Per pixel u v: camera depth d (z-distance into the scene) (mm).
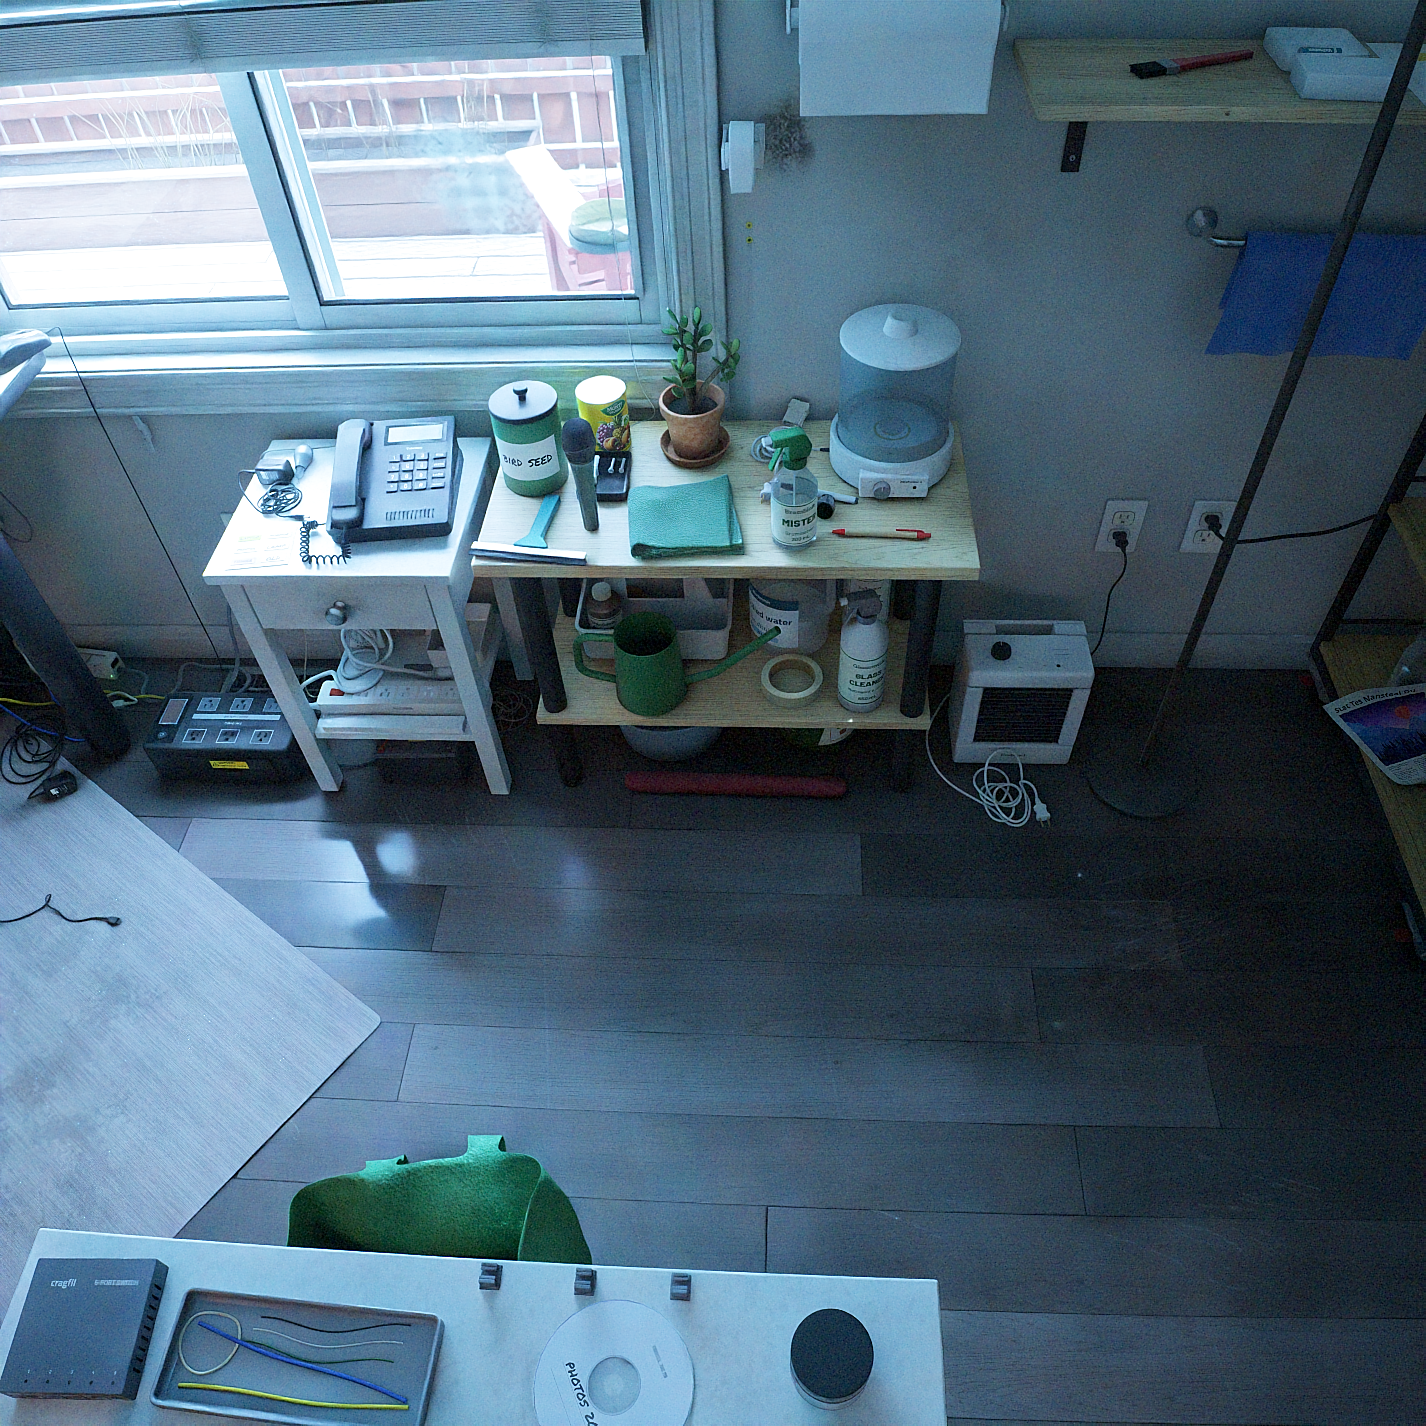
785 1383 821
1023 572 2057
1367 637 2035
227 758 2054
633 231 1658
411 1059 1739
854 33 1282
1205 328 1671
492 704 2217
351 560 1678
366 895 1938
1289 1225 1522
